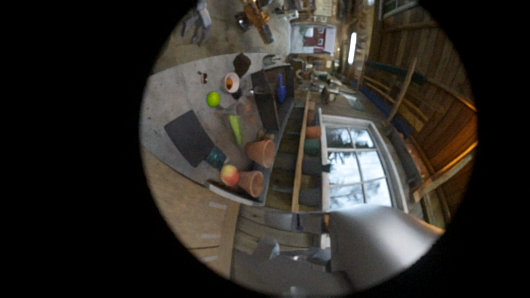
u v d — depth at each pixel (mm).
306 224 54
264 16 411
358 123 938
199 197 83
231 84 212
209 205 104
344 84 2235
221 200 165
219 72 152
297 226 61
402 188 325
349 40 1933
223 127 233
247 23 432
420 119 565
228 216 159
